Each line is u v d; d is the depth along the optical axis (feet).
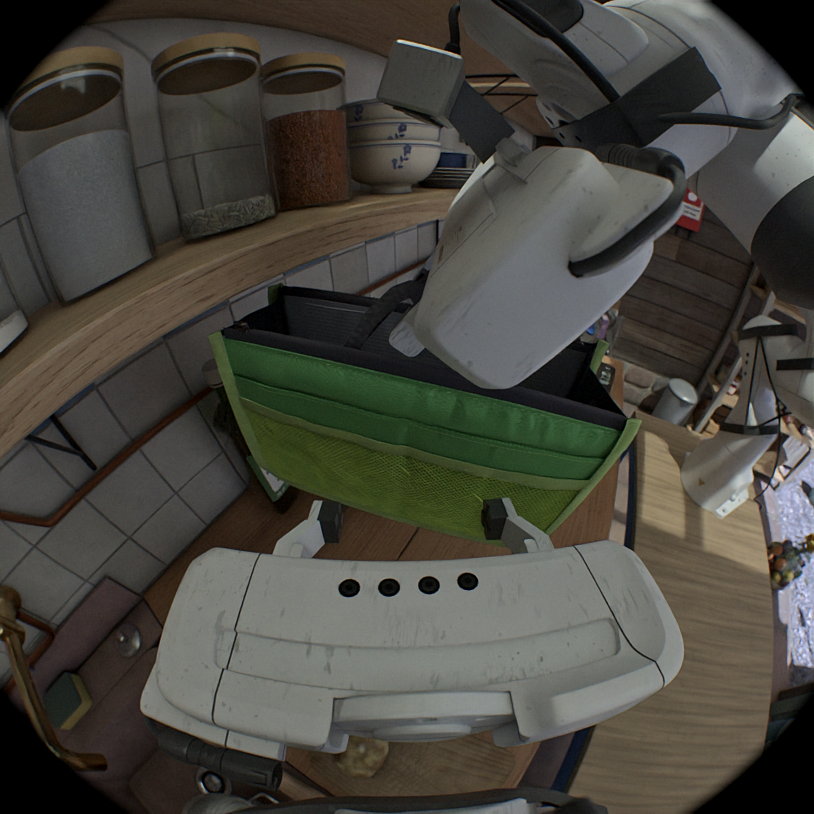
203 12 0.436
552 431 0.540
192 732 0.168
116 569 1.026
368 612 0.312
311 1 0.571
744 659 0.735
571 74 0.217
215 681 0.207
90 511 0.893
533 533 0.449
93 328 0.339
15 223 0.386
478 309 0.251
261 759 0.164
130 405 1.006
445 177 1.550
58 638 0.653
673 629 0.222
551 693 0.193
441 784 0.622
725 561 1.220
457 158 1.992
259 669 0.238
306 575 0.354
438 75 0.229
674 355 5.354
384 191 1.317
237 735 0.182
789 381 0.893
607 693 0.175
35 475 0.651
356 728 0.210
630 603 0.284
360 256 1.973
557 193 0.188
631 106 0.192
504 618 0.299
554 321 0.247
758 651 0.724
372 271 2.144
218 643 0.255
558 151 0.229
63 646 0.668
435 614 0.310
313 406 0.682
